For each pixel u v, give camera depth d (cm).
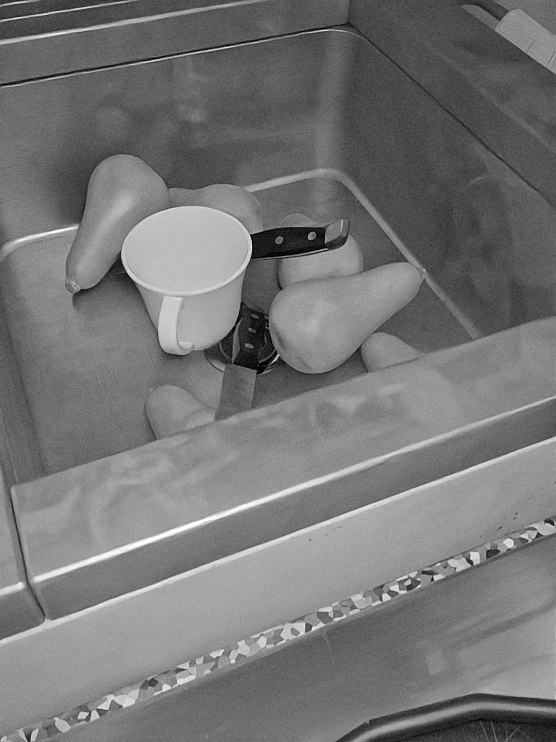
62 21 55.0
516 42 57.4
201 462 28.7
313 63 63.7
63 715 32.0
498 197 50.1
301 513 29.2
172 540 26.8
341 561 33.8
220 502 27.5
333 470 28.5
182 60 59.0
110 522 26.9
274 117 66.0
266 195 69.6
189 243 55.4
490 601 27.9
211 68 60.4
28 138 58.6
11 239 64.1
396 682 25.9
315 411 30.4
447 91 52.1
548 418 31.8
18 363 54.9
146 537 26.5
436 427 29.9
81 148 60.9
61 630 28.3
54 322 58.0
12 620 26.4
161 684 32.8
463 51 52.2
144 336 57.1
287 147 68.7
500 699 23.8
